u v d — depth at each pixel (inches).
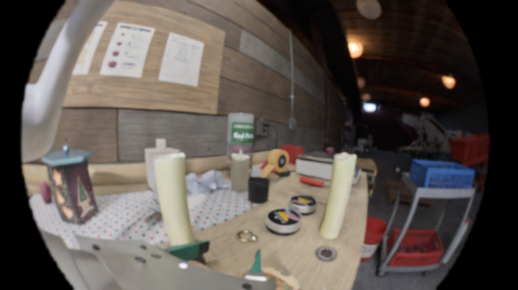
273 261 8.45
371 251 27.87
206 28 26.93
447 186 10.10
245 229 12.77
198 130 29.84
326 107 108.99
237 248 9.88
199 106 28.83
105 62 12.69
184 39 23.65
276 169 27.48
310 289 5.29
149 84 20.33
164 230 10.30
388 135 453.92
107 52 12.39
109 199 11.56
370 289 15.36
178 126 26.33
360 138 350.32
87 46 8.37
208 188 20.24
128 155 18.89
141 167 20.17
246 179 22.57
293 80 60.46
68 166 4.77
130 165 18.55
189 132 28.27
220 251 9.28
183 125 27.14
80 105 10.38
